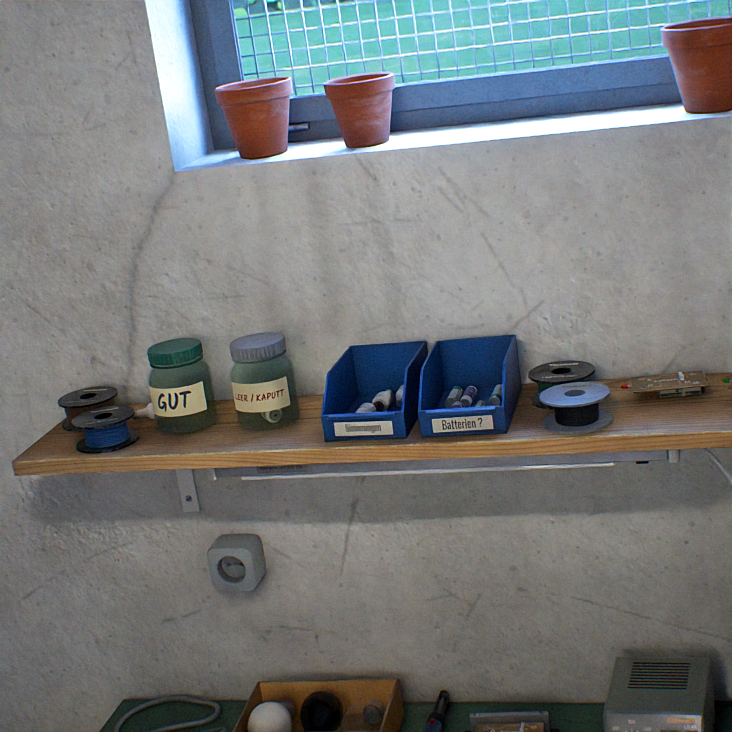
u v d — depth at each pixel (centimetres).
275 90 184.9
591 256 177.5
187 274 191.7
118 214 191.6
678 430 160.8
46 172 192.3
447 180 179.2
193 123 194.9
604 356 180.9
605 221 175.8
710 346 177.2
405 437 170.6
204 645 208.5
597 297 178.9
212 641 207.9
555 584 191.9
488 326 183.5
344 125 184.3
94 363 199.2
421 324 185.7
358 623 201.1
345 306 187.5
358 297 186.7
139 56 184.3
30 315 199.4
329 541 198.4
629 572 188.8
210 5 194.8
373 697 198.4
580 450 163.6
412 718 197.1
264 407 179.2
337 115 184.6
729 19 175.7
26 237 196.0
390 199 181.7
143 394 198.7
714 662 189.6
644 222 174.7
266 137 187.0
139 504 204.1
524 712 187.0
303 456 172.5
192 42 196.3
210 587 205.3
